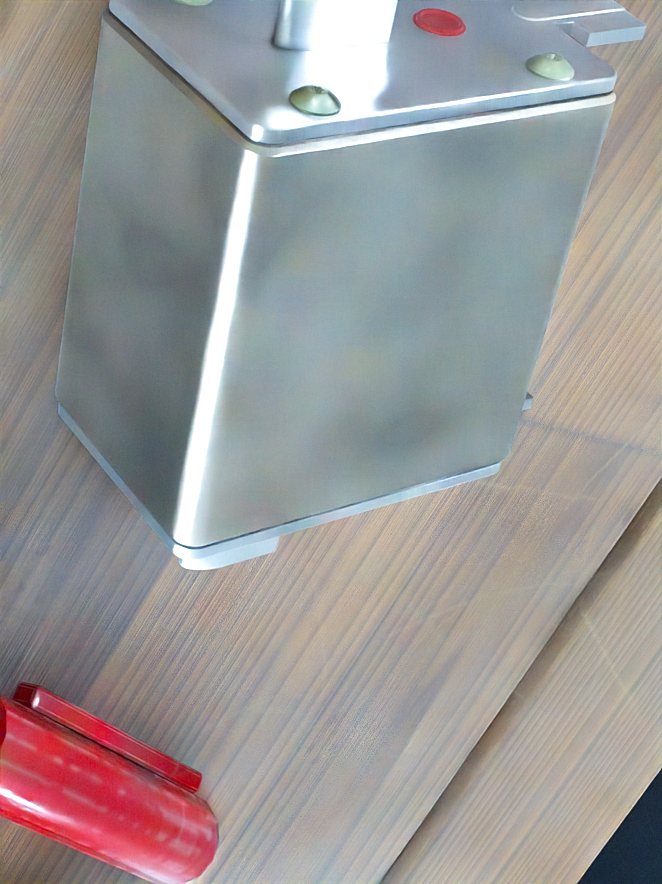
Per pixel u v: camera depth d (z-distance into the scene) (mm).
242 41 183
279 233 178
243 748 279
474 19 197
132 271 193
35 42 186
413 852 330
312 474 201
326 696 284
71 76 191
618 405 282
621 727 344
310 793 297
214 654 262
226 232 177
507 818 340
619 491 296
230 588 255
